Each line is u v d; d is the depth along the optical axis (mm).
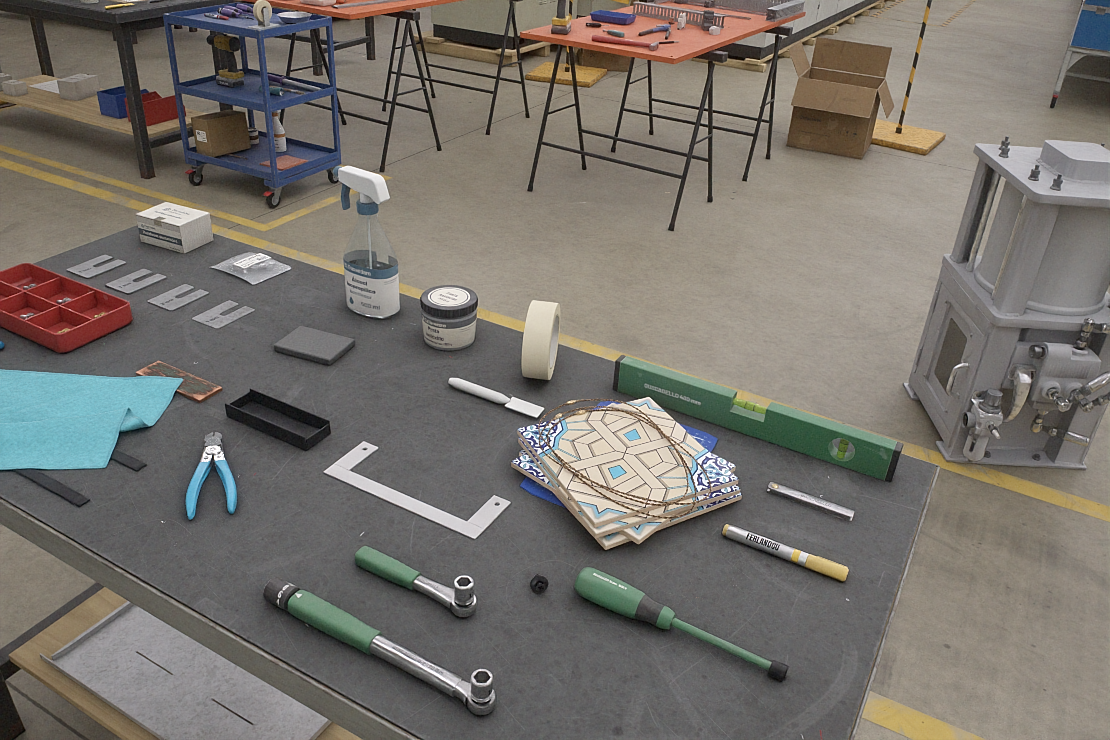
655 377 1244
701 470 1077
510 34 6850
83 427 1124
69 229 3809
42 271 1462
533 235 4006
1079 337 2480
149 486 1051
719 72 7155
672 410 1253
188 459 1099
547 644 878
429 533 1008
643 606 897
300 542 983
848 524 1059
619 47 3766
